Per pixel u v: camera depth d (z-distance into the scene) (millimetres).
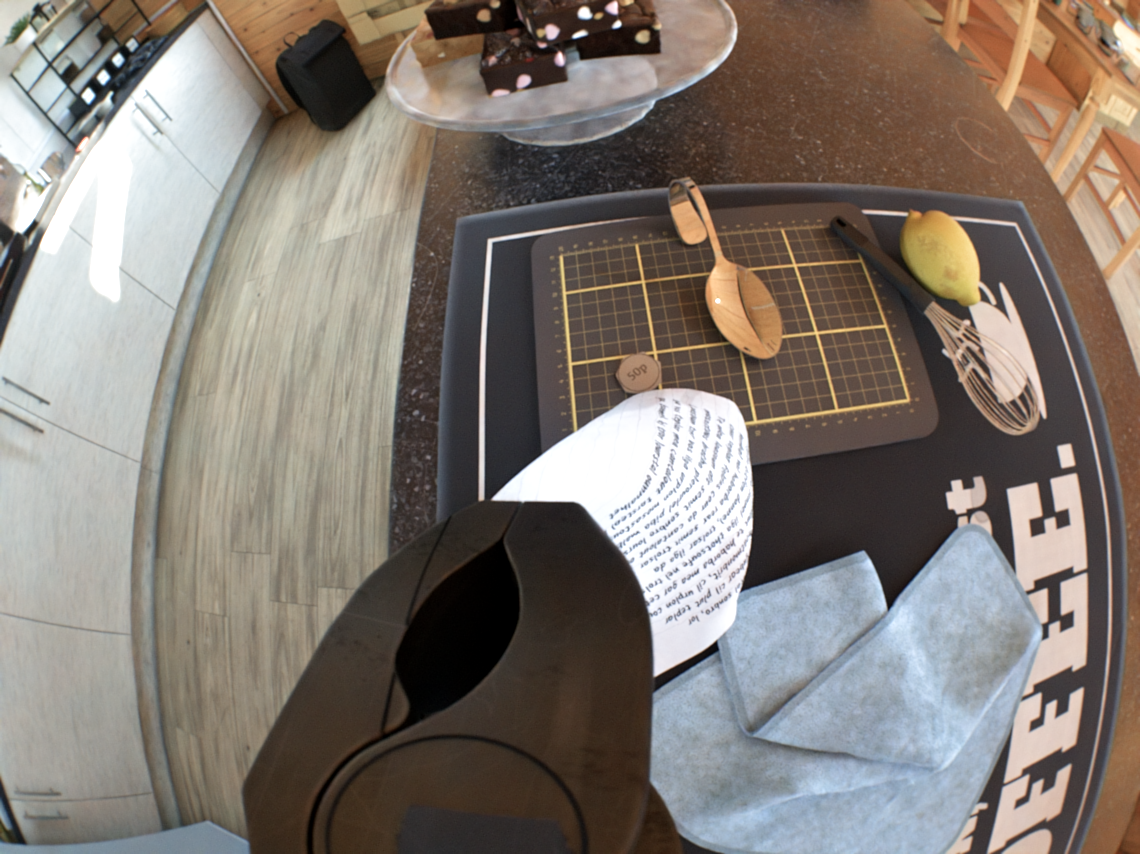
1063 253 282
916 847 176
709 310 298
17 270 753
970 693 200
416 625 94
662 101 388
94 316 1122
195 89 1426
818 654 234
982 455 251
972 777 184
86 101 1028
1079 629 195
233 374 1549
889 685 214
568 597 97
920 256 263
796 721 218
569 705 74
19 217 780
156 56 1111
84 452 1075
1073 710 175
